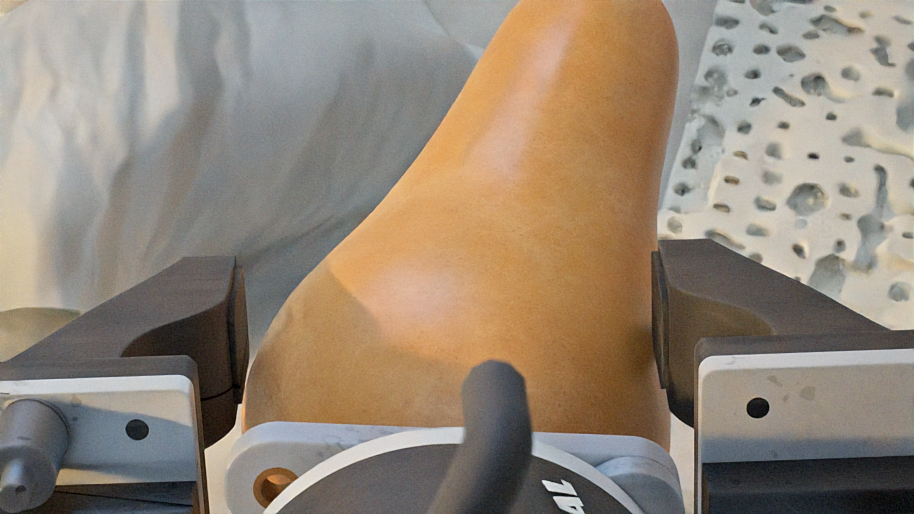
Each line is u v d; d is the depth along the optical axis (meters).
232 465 0.285
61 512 0.300
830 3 0.586
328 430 0.287
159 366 0.307
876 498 0.298
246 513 0.288
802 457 0.305
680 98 0.591
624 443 0.287
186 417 0.302
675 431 0.518
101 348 0.339
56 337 0.344
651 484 0.281
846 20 0.582
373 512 0.262
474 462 0.164
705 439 0.304
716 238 0.537
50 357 0.336
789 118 0.557
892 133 0.554
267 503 0.287
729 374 0.300
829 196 0.541
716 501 0.298
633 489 0.282
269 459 0.285
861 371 0.300
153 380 0.303
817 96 0.571
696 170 0.550
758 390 0.301
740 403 0.302
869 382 0.301
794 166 0.547
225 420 0.361
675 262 0.364
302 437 0.285
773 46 0.574
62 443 0.298
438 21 0.610
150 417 0.302
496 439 0.165
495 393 0.169
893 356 0.302
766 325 0.339
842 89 0.566
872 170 0.546
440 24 0.609
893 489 0.298
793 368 0.300
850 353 0.303
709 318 0.349
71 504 0.301
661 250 0.370
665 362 0.361
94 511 0.299
